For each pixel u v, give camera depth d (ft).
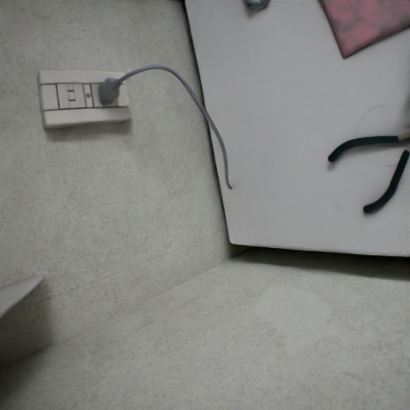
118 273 1.218
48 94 0.971
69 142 1.098
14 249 0.928
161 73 1.432
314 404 0.544
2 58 0.908
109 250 1.197
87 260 1.125
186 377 0.731
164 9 1.459
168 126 1.450
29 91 0.983
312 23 0.942
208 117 1.065
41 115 1.018
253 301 1.124
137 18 1.336
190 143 1.546
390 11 0.734
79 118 1.057
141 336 0.995
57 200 1.055
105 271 1.176
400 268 1.067
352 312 0.868
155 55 1.409
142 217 1.321
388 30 0.753
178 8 1.532
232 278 1.410
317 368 0.658
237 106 1.303
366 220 0.959
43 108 0.964
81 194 1.126
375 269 1.127
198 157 1.581
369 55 0.826
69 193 1.091
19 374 0.802
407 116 0.784
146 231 1.331
